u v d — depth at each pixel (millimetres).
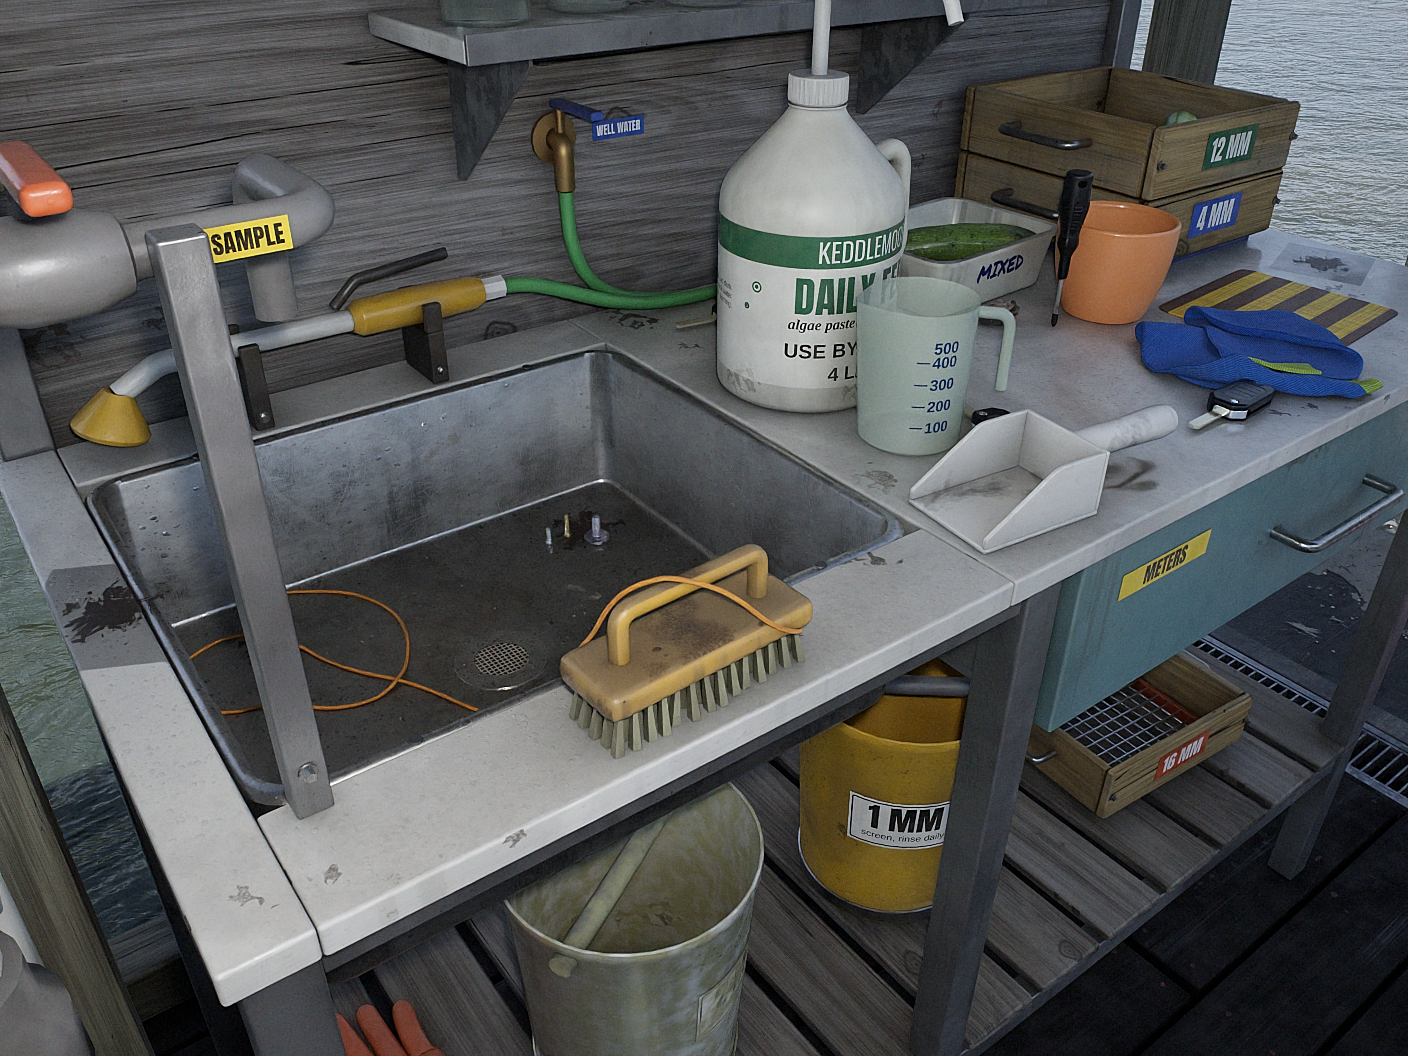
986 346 1118
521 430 1088
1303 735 1577
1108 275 1130
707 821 1124
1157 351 1091
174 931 1207
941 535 821
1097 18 1491
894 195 920
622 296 1148
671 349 1104
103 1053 712
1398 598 1433
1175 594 958
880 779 1174
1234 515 962
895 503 859
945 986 1078
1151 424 885
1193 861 1383
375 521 1034
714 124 1202
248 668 915
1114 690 968
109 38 840
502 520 1112
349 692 891
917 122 1377
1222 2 1755
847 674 697
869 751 1158
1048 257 1352
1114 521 840
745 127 1227
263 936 521
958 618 747
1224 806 1461
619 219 1182
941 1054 1131
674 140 1180
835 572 780
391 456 1015
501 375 1052
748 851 1063
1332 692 2076
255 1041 563
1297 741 1566
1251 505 975
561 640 951
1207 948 1597
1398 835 1778
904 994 1533
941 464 854
